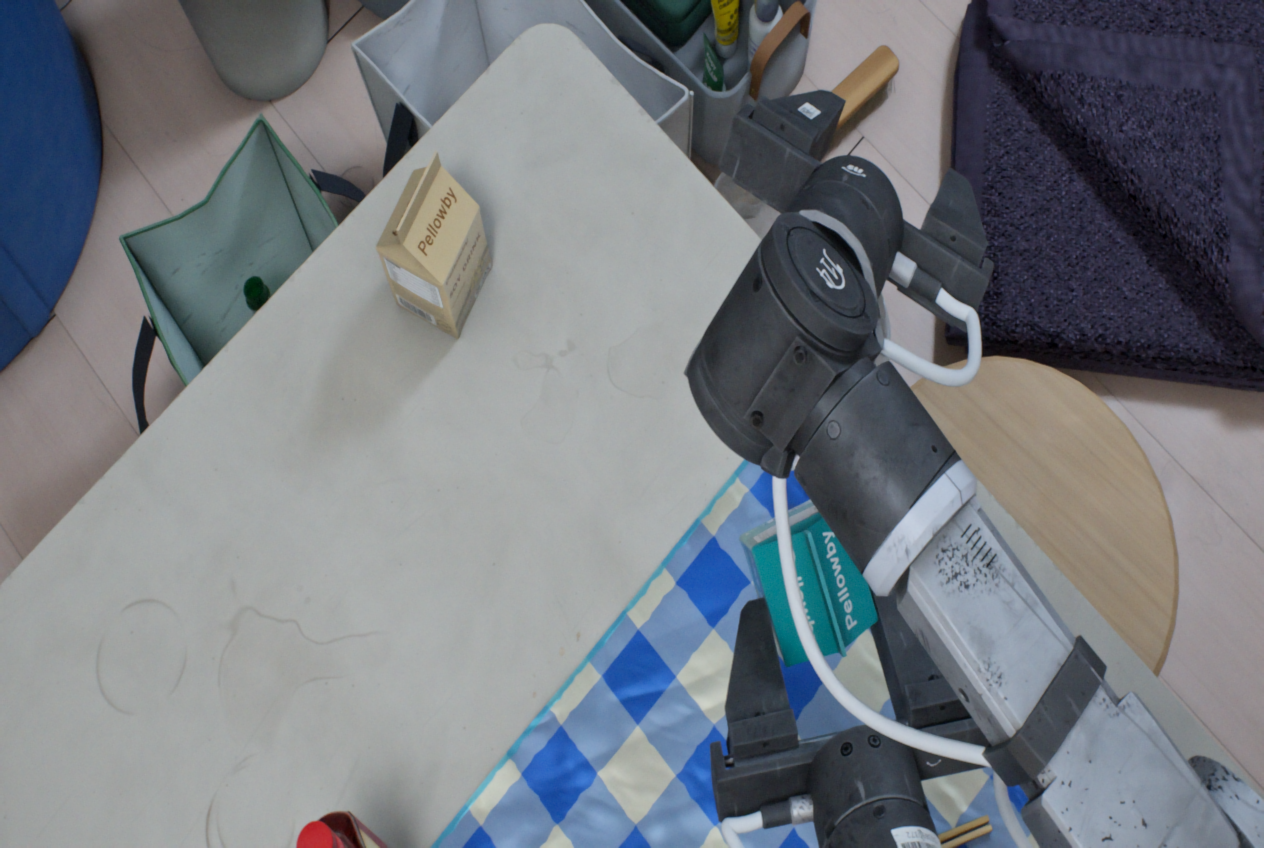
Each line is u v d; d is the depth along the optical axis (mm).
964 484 586
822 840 689
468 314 1038
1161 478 1737
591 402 1014
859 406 590
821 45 1961
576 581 972
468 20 1830
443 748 939
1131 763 562
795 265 599
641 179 1071
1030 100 1850
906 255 731
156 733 952
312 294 1053
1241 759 1624
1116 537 1246
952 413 1290
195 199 1929
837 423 590
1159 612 1222
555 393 1018
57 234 1831
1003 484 1266
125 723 955
